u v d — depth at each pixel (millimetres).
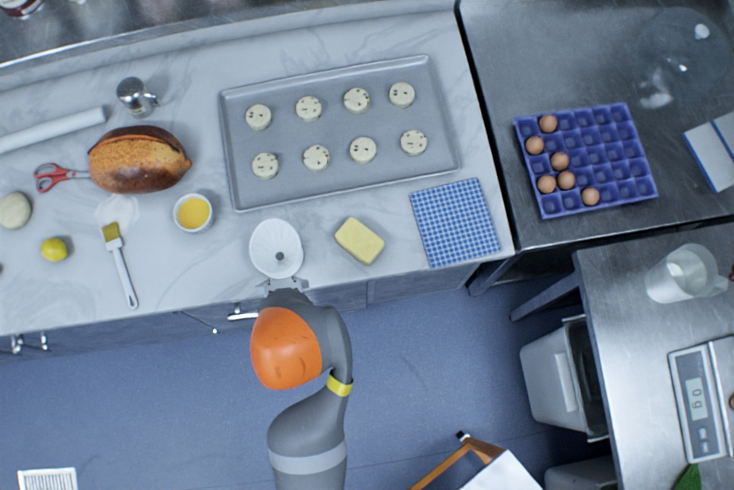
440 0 1520
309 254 1401
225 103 1484
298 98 1493
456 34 1550
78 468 2103
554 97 1512
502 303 2294
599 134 1462
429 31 1550
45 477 2093
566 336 1578
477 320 2277
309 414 1012
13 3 959
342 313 2075
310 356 963
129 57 1504
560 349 1651
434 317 2277
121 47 1453
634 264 1411
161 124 1473
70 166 1442
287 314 980
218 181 1439
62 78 1503
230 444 2148
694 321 1380
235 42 1532
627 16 1584
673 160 1480
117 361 2208
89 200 1422
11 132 1464
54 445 2120
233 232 1410
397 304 2286
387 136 1473
